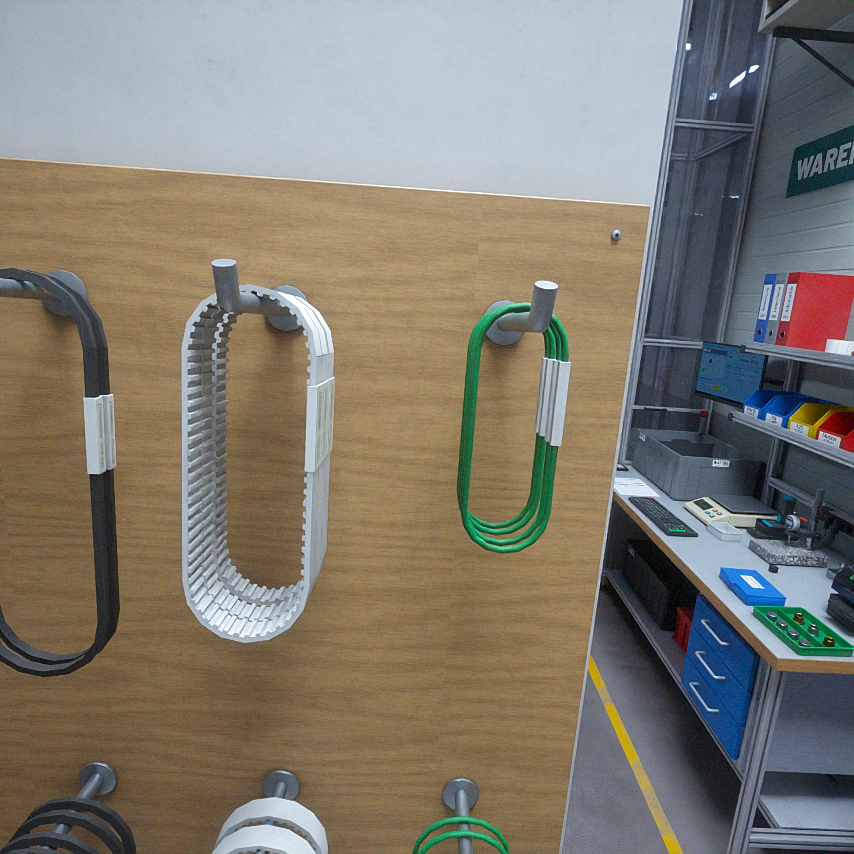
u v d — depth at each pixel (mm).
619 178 555
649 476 3225
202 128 540
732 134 3468
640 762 2346
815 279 2328
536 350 571
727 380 3018
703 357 3223
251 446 588
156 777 674
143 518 603
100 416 509
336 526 608
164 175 530
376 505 604
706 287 3671
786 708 1813
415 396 579
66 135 540
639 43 530
